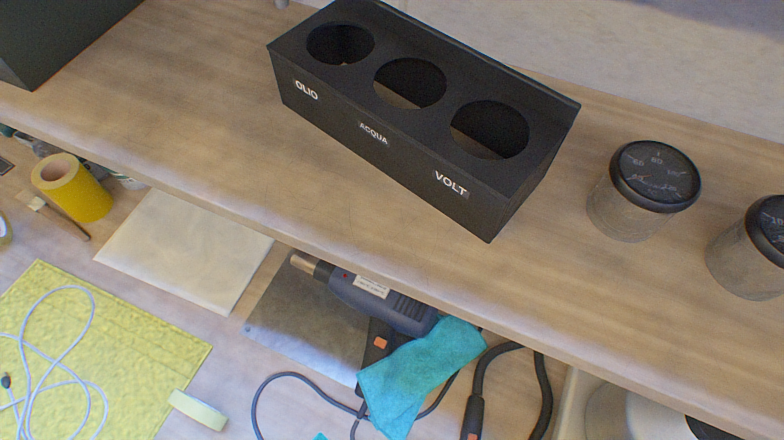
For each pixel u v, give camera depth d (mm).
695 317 288
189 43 425
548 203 333
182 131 367
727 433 457
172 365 713
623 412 524
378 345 683
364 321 755
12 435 660
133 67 407
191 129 368
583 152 358
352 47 387
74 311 758
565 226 322
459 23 406
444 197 309
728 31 320
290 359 723
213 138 363
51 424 668
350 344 735
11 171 916
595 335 281
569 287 298
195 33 432
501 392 699
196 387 700
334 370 713
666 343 279
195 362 716
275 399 691
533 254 311
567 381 680
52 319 751
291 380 706
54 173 800
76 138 363
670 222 325
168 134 365
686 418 478
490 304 291
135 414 675
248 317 757
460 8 394
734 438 455
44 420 670
